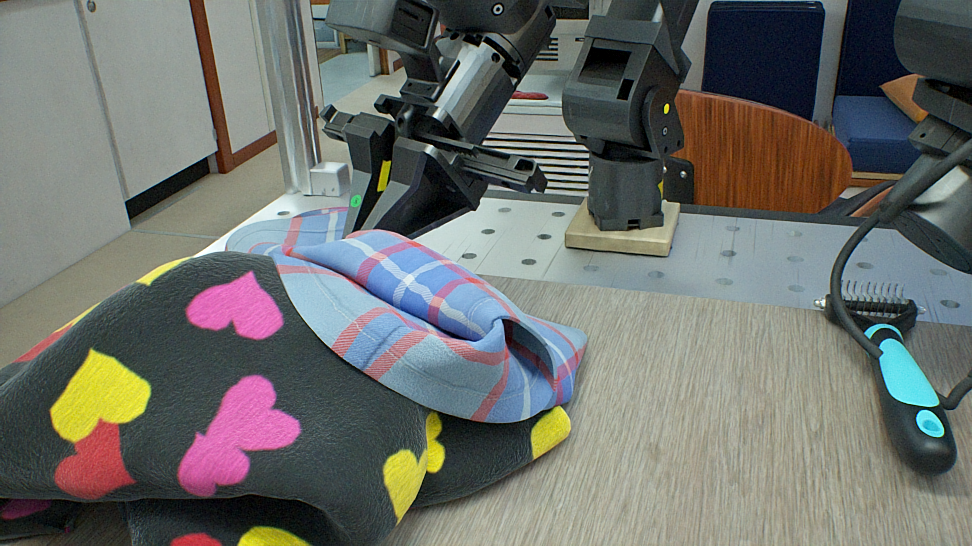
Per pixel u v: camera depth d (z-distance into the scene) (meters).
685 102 1.477
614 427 0.467
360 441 0.366
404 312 0.417
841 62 2.632
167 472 0.352
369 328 0.384
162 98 3.176
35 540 0.406
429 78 0.480
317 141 0.824
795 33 2.539
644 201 0.670
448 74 0.479
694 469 0.433
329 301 0.401
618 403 0.488
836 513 0.400
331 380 0.384
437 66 0.471
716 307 0.586
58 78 2.685
